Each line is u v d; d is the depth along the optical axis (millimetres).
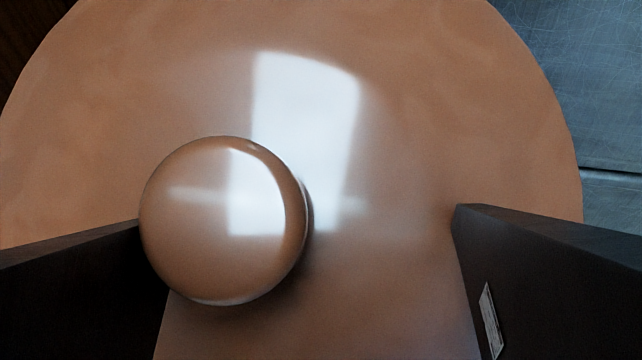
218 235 90
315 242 118
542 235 63
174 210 91
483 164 124
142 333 94
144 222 91
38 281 61
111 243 83
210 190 91
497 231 83
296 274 118
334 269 118
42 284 62
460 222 109
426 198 120
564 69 528
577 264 53
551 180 129
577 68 523
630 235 60
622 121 571
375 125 121
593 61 509
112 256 83
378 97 122
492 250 86
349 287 118
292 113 122
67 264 68
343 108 122
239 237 90
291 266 92
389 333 118
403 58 126
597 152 627
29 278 59
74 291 70
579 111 575
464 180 122
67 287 68
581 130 601
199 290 90
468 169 123
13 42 1287
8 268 55
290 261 90
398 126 121
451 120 124
